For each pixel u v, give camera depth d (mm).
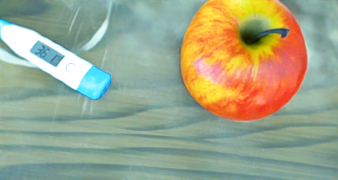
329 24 200
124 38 186
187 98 177
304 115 180
